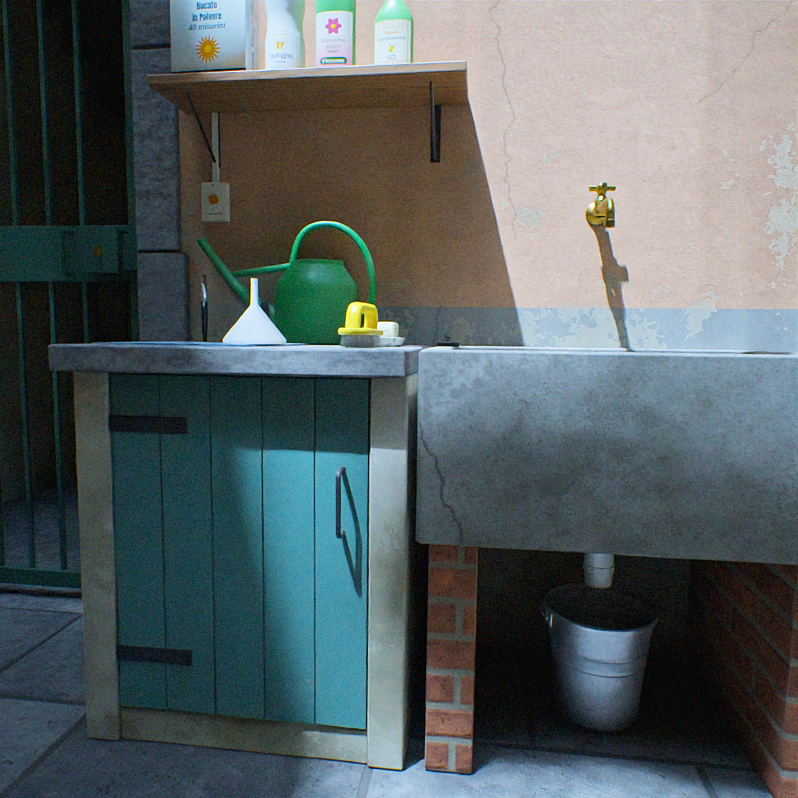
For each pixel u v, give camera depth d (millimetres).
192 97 1510
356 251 1608
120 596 1219
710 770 1188
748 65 1444
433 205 1570
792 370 975
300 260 1486
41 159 3189
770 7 1427
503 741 1266
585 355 1014
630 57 1476
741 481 1001
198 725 1231
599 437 1024
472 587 1129
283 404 1137
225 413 1153
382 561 1136
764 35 1434
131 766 1179
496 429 1045
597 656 1269
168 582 1202
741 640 1263
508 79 1517
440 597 1139
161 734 1244
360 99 1509
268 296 1650
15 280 1823
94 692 1243
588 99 1498
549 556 1617
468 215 1561
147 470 1186
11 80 1782
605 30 1478
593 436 1025
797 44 1427
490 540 1065
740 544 1011
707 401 996
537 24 1497
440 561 1132
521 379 1032
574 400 1024
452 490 1066
